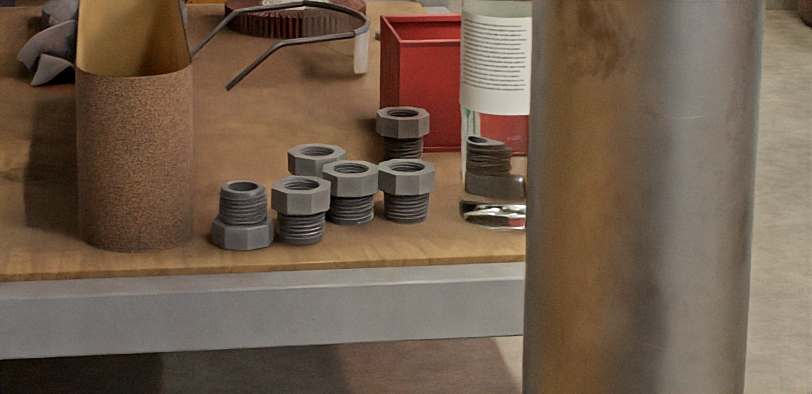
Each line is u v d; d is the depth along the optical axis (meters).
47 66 1.662
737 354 0.570
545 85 0.557
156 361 1.628
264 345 1.192
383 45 1.535
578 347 0.560
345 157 1.330
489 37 1.248
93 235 1.236
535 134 0.566
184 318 1.179
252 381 1.589
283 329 1.191
